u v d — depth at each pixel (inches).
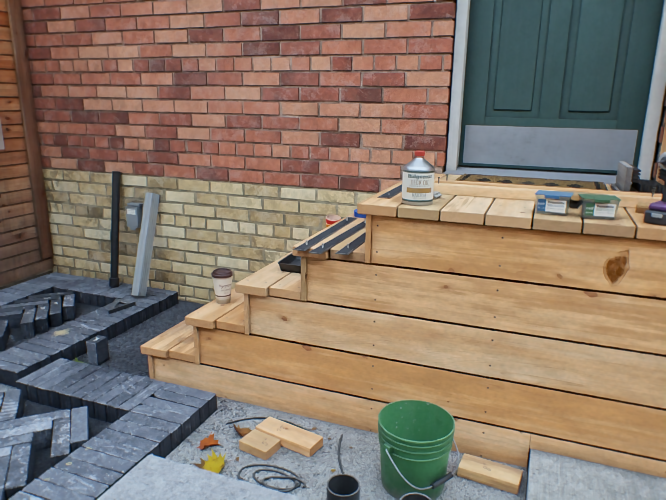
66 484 67.31
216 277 94.35
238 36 114.72
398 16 102.23
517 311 71.52
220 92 119.41
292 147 116.48
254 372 89.49
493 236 70.25
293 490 71.39
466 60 104.82
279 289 83.42
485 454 78.21
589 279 67.35
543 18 98.95
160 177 130.90
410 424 76.05
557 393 72.28
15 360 98.51
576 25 97.38
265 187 121.20
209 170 125.32
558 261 68.14
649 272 64.75
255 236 125.33
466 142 108.50
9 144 134.49
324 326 82.58
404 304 77.01
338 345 82.52
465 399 77.23
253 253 126.53
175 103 124.12
